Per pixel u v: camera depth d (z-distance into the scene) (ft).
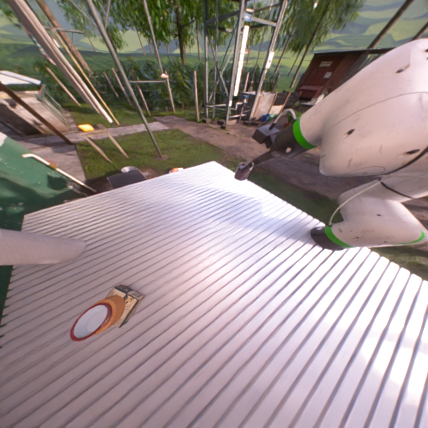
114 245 1.627
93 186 5.900
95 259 1.502
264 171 7.030
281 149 0.971
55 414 0.803
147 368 0.932
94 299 1.210
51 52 3.693
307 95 15.796
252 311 1.165
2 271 1.592
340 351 1.002
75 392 0.858
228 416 0.805
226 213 1.982
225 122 11.852
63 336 1.038
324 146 0.663
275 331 1.086
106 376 0.905
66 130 11.305
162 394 0.857
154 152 8.370
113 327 1.104
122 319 1.038
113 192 2.292
